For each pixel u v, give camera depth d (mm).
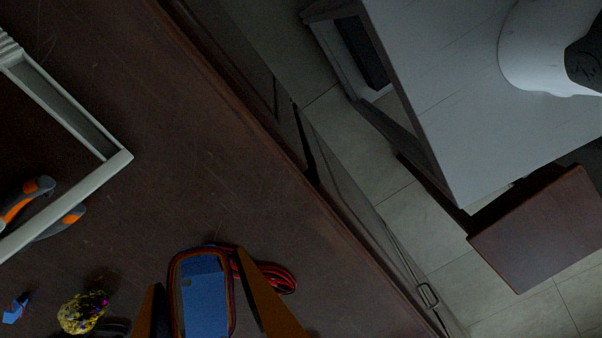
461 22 382
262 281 93
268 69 1007
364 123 1294
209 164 379
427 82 413
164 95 338
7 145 351
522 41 367
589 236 842
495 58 405
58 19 299
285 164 389
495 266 871
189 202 401
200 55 335
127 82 329
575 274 1808
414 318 539
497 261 862
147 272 449
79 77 324
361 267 474
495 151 468
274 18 1092
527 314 1947
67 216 365
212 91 340
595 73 299
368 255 477
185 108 346
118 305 475
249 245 440
